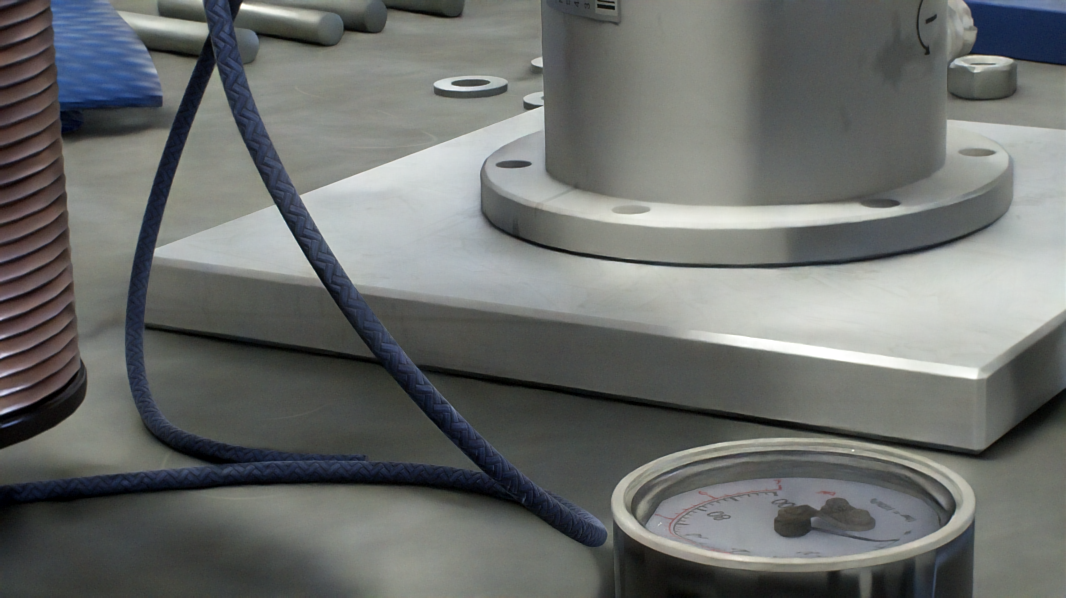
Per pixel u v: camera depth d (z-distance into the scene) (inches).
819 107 23.55
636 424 21.48
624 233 23.46
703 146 23.62
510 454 20.88
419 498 20.00
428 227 24.95
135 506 20.02
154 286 24.28
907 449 20.71
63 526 19.66
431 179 26.79
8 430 17.16
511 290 22.80
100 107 32.35
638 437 21.18
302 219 16.47
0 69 16.77
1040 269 22.93
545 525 19.38
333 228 25.02
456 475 20.07
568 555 18.80
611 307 22.22
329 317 23.33
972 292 22.31
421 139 31.78
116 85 32.52
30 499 20.09
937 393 20.48
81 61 32.57
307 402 22.29
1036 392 21.26
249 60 36.76
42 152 17.31
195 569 18.76
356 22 38.64
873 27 23.58
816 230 23.17
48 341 17.51
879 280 22.75
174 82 35.57
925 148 24.41
